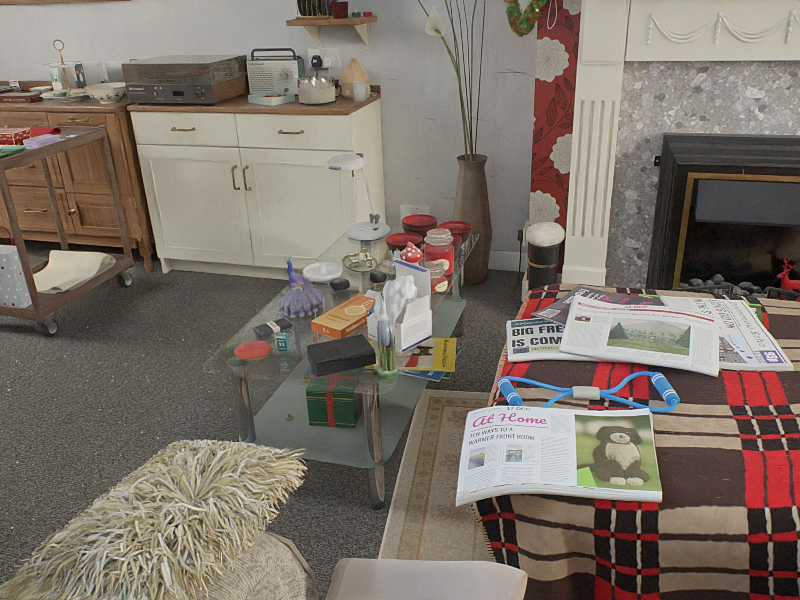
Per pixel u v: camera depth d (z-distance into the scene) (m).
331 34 3.082
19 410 2.350
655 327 1.589
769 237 2.546
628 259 2.759
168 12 3.262
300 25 2.882
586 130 2.532
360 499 1.888
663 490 1.187
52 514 1.880
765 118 2.418
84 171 3.226
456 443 2.085
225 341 2.744
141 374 2.536
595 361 1.558
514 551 1.292
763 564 1.138
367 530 1.782
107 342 2.774
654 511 1.173
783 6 2.203
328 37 3.092
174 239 3.291
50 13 3.443
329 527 1.797
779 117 2.404
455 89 3.024
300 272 3.244
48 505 1.913
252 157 2.994
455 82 3.011
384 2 2.961
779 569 1.132
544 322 1.723
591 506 1.198
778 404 1.386
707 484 1.187
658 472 1.201
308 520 1.823
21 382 2.517
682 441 1.290
